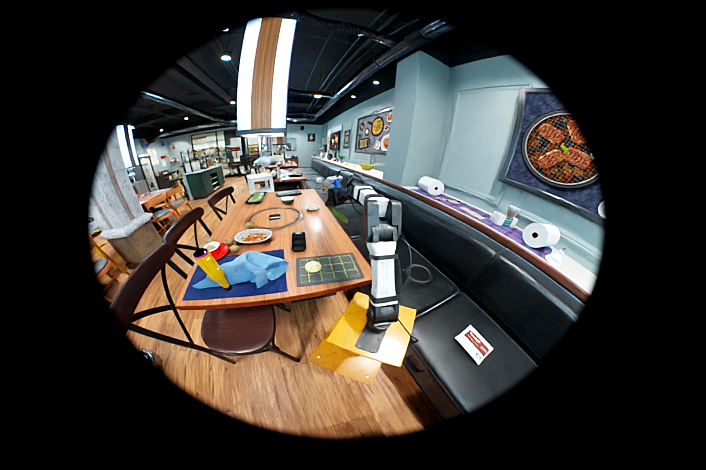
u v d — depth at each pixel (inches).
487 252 26.43
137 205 35.80
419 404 14.63
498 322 22.23
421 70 34.06
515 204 34.06
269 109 21.38
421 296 30.00
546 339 9.62
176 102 50.76
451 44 25.36
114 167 20.93
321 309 42.01
